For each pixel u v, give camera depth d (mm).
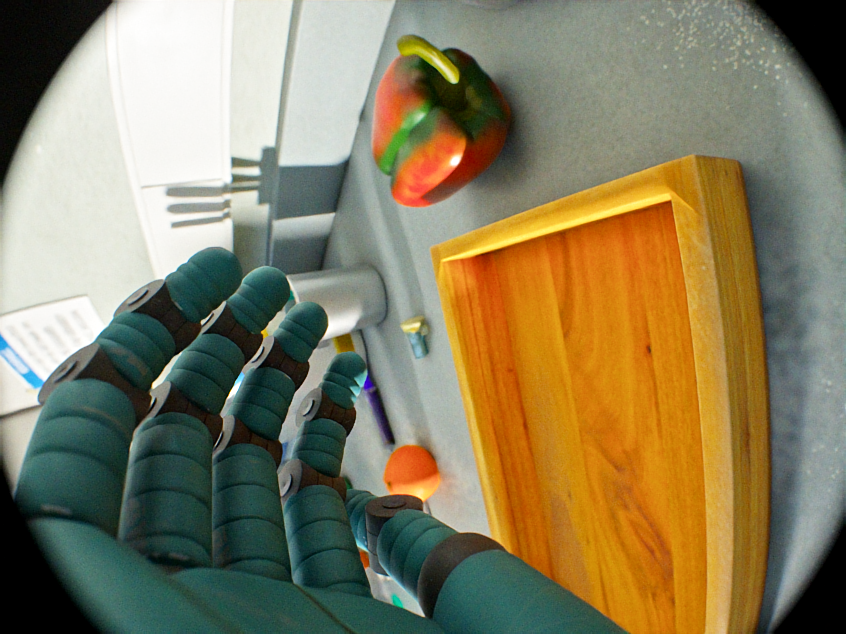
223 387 93
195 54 242
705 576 176
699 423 166
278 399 111
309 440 115
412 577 84
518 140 226
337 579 80
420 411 414
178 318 77
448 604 65
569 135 198
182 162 311
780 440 147
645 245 170
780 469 149
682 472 178
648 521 199
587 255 196
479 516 365
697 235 115
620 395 198
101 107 260
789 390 141
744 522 129
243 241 474
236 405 105
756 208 138
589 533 237
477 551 78
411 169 212
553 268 215
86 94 245
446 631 61
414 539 91
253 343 104
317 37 283
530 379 250
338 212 470
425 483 387
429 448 418
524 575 65
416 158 205
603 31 168
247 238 473
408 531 94
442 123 190
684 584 186
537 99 208
